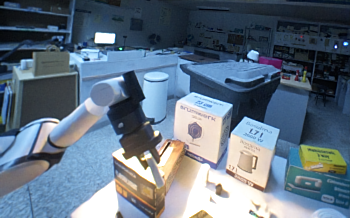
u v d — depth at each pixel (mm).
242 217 435
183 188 515
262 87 1192
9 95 975
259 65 1551
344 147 1824
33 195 797
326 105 3300
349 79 2940
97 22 2904
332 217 407
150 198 378
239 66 1431
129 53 1855
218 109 702
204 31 5499
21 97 935
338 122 2529
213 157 640
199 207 450
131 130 342
